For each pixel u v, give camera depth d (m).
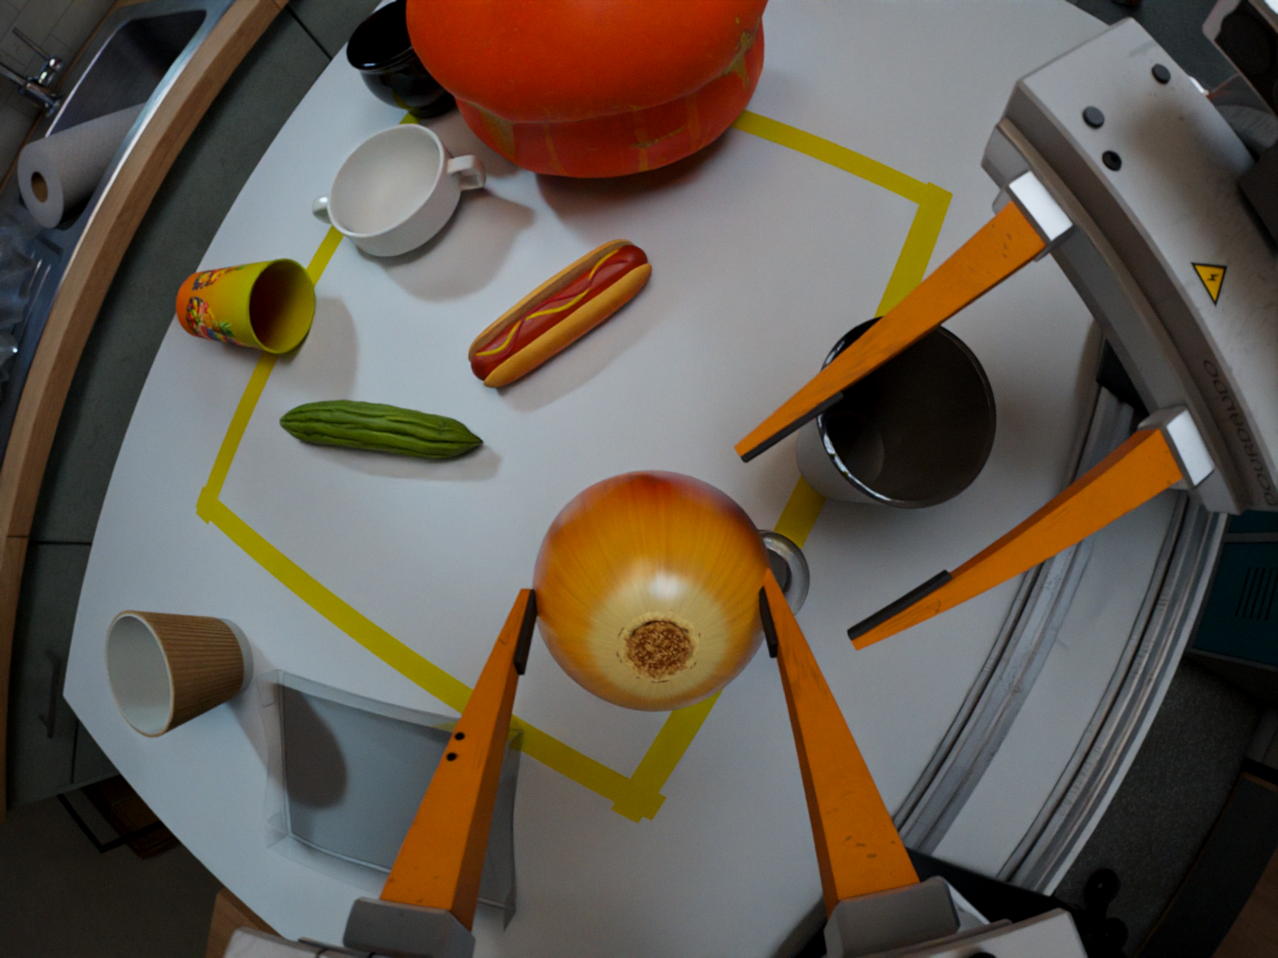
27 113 0.566
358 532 0.435
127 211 0.485
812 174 0.410
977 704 0.339
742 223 0.414
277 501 0.451
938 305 0.135
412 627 0.420
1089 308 0.143
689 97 0.314
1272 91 0.057
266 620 0.442
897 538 0.374
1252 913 0.611
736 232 0.414
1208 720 0.953
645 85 0.280
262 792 0.427
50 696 0.558
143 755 0.456
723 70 0.298
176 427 0.483
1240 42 0.057
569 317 0.394
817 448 0.267
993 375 0.373
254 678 0.401
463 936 0.086
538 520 0.413
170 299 0.622
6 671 0.483
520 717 0.400
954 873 0.303
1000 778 0.339
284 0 0.514
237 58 0.510
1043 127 0.111
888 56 0.411
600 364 0.419
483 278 0.441
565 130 0.327
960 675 0.355
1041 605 0.323
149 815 0.947
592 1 0.244
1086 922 0.827
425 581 0.422
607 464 0.410
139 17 0.554
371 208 0.455
